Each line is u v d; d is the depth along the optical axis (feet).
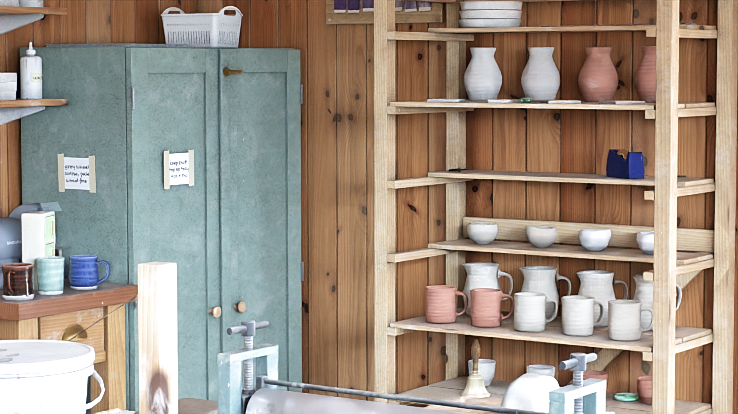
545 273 16.603
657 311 15.001
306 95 18.687
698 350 16.416
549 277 16.633
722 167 15.941
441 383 17.223
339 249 18.581
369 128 18.273
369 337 18.447
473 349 16.535
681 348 15.546
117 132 16.510
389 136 16.428
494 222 17.374
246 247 17.951
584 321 15.691
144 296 9.188
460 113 17.456
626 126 16.669
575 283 17.076
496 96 16.874
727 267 15.979
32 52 16.613
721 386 16.087
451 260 17.583
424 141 17.914
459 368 17.651
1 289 16.030
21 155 17.213
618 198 16.765
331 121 18.528
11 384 8.322
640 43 16.534
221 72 17.396
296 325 18.672
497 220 17.354
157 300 9.141
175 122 16.956
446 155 17.535
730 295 16.033
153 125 16.696
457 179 17.285
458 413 8.211
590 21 16.802
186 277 17.191
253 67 17.876
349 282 18.539
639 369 16.762
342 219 18.535
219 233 17.540
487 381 17.064
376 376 16.635
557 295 16.698
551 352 17.270
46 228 15.941
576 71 16.919
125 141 16.465
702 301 16.362
